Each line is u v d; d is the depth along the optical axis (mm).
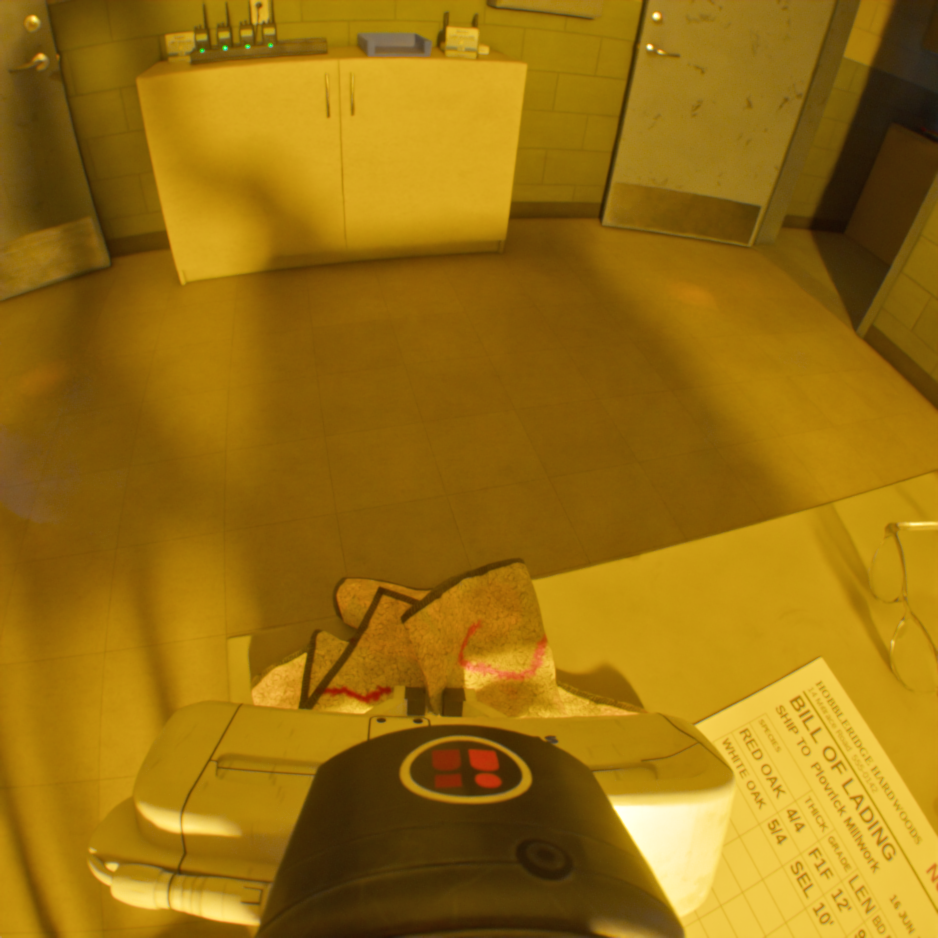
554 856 67
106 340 1924
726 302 2535
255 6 1811
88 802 889
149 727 1022
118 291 2177
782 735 281
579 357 2069
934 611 346
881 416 2041
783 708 293
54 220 2022
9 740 933
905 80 2779
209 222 2062
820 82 2400
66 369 1789
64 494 1409
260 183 2019
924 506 422
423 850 67
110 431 1597
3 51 1459
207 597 1257
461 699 238
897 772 264
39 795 873
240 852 127
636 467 1696
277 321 2074
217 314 2085
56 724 983
